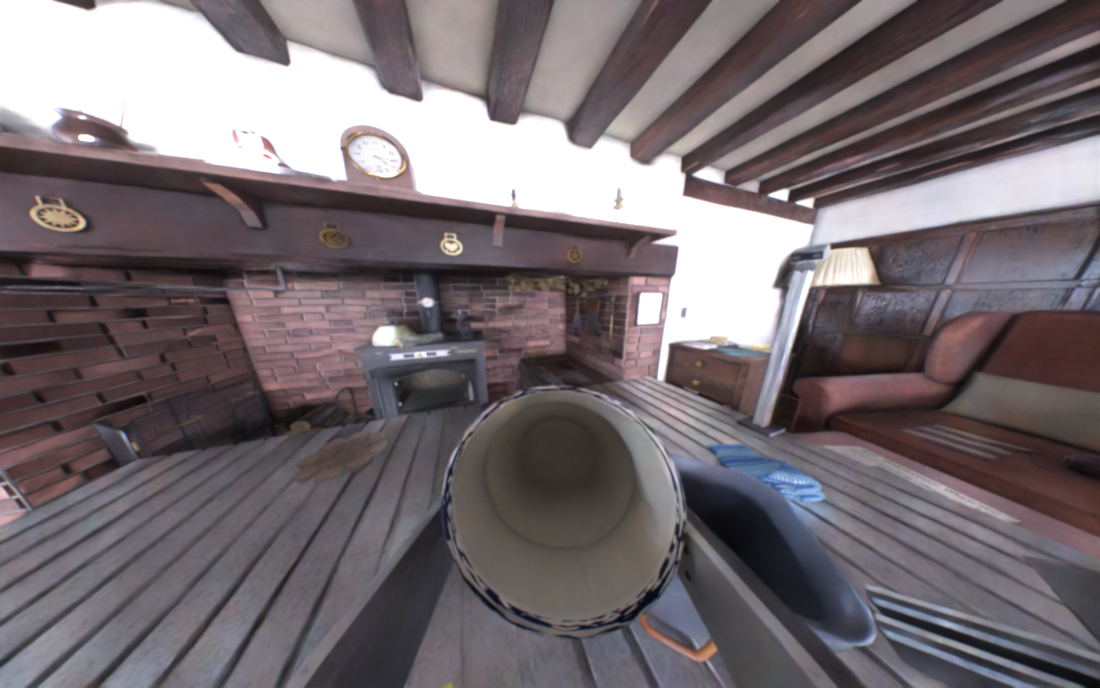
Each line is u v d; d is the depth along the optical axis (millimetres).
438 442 449
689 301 1405
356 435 453
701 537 60
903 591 216
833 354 1636
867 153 1007
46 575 233
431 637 189
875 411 1068
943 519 286
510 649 182
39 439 681
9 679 169
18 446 649
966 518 290
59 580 230
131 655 180
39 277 708
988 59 625
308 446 439
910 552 249
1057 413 813
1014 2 546
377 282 1490
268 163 593
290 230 687
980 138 935
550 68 693
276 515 298
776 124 843
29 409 670
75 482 730
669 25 534
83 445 752
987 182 1122
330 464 381
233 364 1253
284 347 1399
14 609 208
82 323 777
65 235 550
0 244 526
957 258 1195
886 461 761
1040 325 916
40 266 709
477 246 881
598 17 568
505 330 1876
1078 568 99
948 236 1212
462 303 1711
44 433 687
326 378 1521
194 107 587
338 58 654
